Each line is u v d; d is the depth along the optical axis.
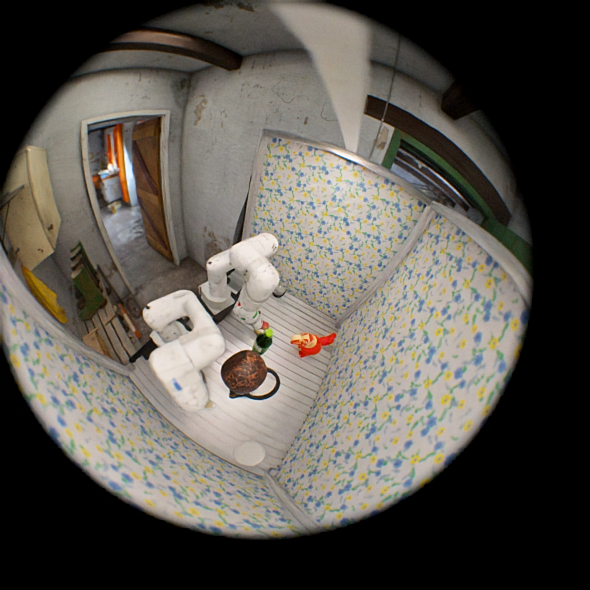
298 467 0.211
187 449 0.224
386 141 0.456
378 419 0.178
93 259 0.934
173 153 1.151
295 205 0.629
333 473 0.120
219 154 1.025
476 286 0.106
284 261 0.823
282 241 0.763
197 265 2.098
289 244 0.751
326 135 0.612
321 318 0.837
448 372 0.099
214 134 0.939
